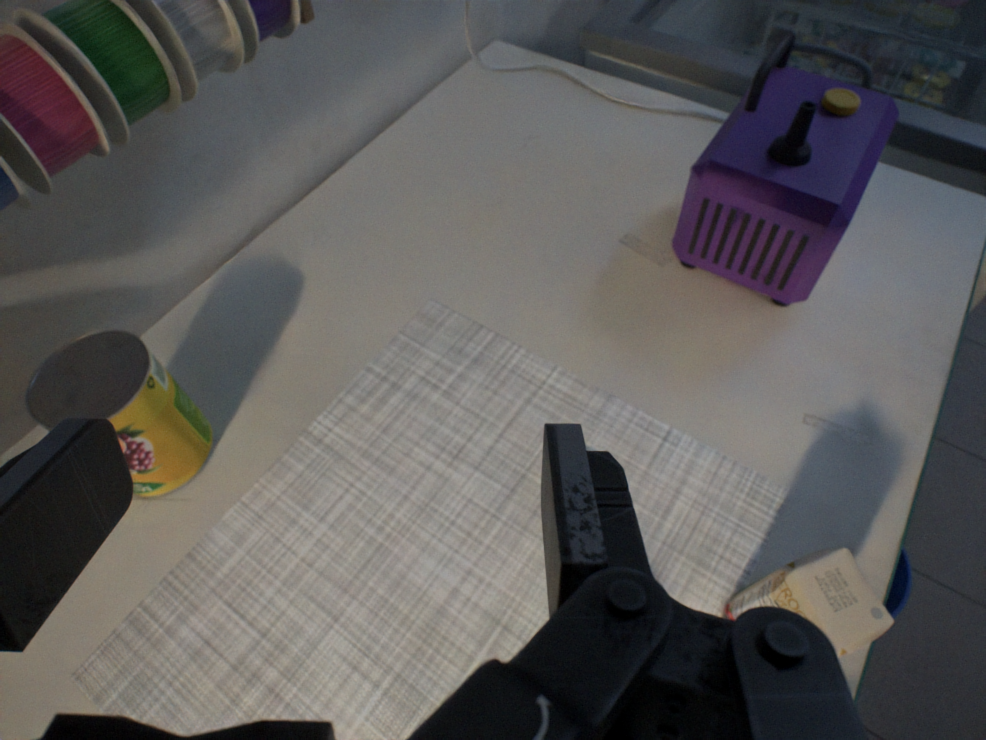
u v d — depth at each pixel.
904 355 0.497
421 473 0.451
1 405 0.469
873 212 0.592
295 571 0.413
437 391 0.491
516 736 0.060
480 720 0.061
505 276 0.560
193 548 0.424
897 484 0.435
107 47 0.333
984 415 1.461
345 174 0.651
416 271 0.568
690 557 0.409
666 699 0.076
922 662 1.164
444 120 0.699
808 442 0.456
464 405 0.482
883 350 0.500
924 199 0.600
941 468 1.388
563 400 0.482
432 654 0.381
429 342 0.518
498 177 0.639
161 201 0.511
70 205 0.449
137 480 0.426
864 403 0.473
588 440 0.461
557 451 0.109
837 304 0.529
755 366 0.496
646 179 0.630
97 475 0.117
